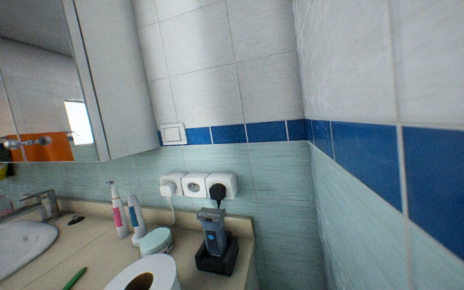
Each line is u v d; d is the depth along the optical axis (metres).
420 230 0.069
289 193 0.354
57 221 0.533
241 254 0.337
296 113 0.329
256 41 0.334
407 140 0.070
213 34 0.359
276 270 0.388
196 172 0.412
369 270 0.125
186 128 0.412
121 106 0.347
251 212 0.388
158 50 0.406
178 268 0.317
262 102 0.346
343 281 0.203
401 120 0.072
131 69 0.385
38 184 0.658
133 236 0.405
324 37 0.153
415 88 0.062
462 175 0.050
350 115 0.121
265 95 0.342
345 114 0.129
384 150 0.086
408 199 0.074
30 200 0.663
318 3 0.156
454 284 0.057
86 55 0.297
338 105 0.141
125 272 0.245
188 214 0.426
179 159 0.431
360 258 0.139
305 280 0.370
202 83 0.382
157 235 0.371
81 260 0.359
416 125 0.064
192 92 0.393
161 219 0.458
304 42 0.237
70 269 0.338
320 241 0.340
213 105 0.381
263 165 0.364
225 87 0.366
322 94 0.184
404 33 0.064
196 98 0.392
